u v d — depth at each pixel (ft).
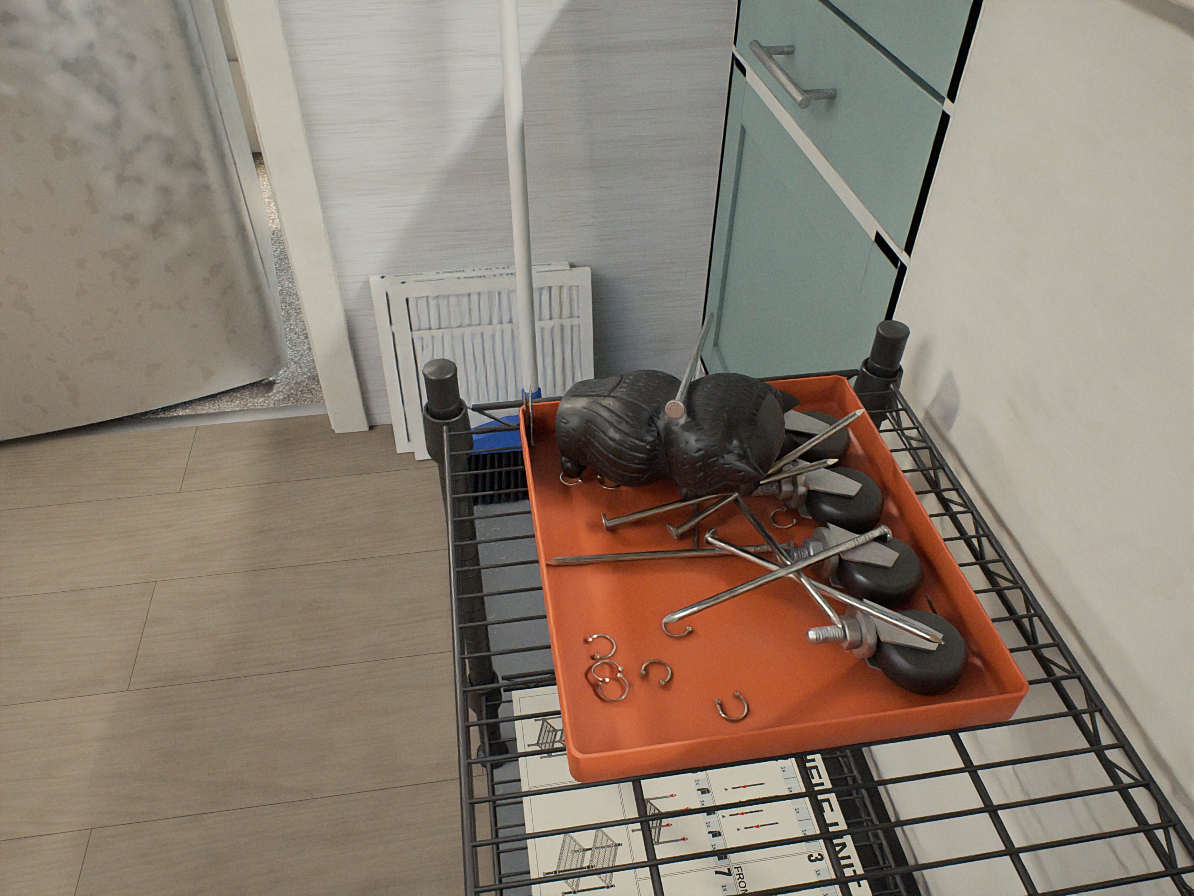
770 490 1.919
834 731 1.495
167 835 3.203
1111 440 1.716
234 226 4.405
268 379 5.200
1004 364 2.044
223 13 6.756
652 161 4.092
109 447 4.755
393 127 3.801
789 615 1.748
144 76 3.790
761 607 1.762
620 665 1.637
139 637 3.845
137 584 4.062
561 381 4.613
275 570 4.129
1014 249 1.963
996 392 2.088
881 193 2.560
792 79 2.846
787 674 1.647
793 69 3.119
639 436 1.803
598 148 4.009
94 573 4.108
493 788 2.790
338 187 3.945
